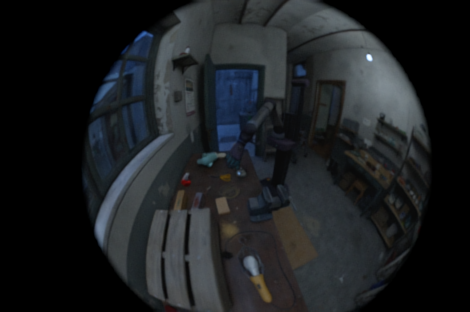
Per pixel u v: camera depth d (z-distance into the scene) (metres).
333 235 1.154
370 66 0.618
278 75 1.910
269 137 1.177
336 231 1.198
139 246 0.174
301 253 1.014
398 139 0.688
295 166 2.631
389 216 0.832
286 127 1.163
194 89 1.031
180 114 0.771
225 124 5.883
